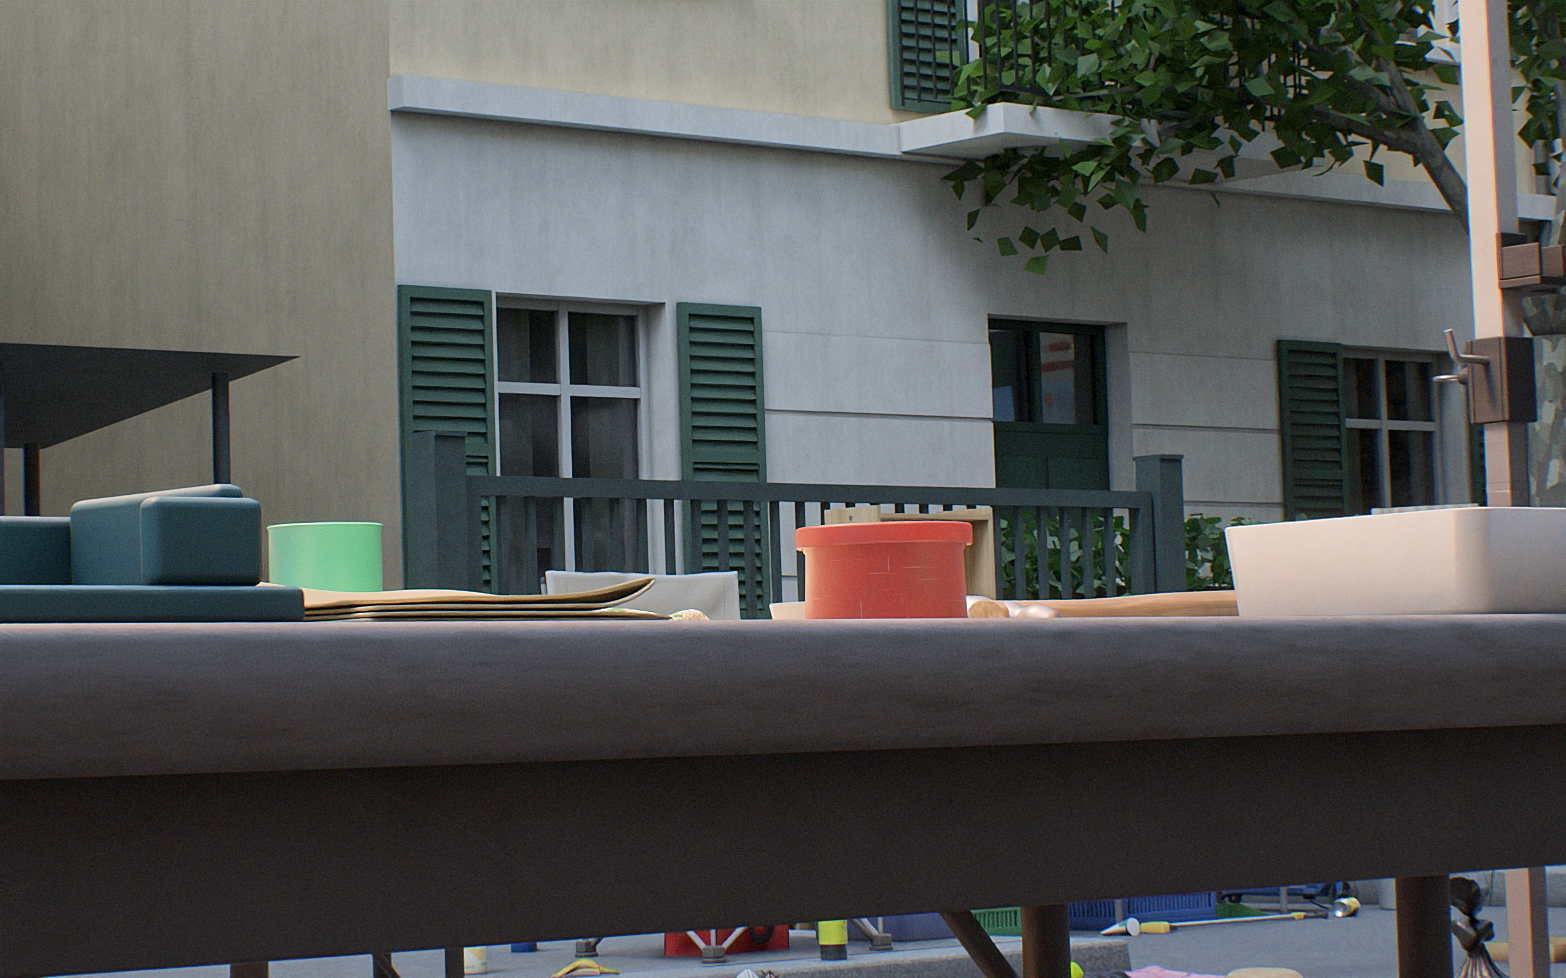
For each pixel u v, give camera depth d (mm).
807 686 1312
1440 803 1584
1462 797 1594
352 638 1194
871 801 1382
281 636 1178
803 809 1361
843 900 1369
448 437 12115
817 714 1314
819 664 1317
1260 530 1687
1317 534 1661
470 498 12186
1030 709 1380
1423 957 1770
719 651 1289
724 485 12868
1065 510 13919
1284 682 1468
